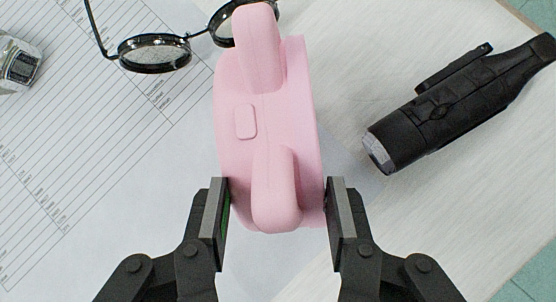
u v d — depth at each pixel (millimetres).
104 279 277
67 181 289
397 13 267
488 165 248
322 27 273
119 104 289
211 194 151
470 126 208
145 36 236
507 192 245
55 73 300
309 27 275
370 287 115
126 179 282
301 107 155
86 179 287
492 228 243
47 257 285
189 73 284
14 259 288
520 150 246
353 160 260
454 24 261
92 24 263
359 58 267
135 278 118
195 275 119
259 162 151
